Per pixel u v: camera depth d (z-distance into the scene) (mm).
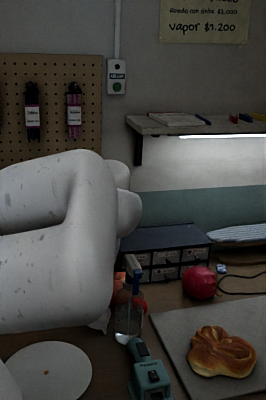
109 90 1042
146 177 1195
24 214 384
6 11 928
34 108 962
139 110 1107
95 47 1012
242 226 1319
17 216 386
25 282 289
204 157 1219
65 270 283
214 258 1318
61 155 391
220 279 1192
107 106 1079
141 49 1043
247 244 1242
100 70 1020
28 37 962
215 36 1077
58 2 949
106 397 787
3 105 992
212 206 1298
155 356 896
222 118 1112
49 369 840
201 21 1052
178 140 1174
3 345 909
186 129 980
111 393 796
